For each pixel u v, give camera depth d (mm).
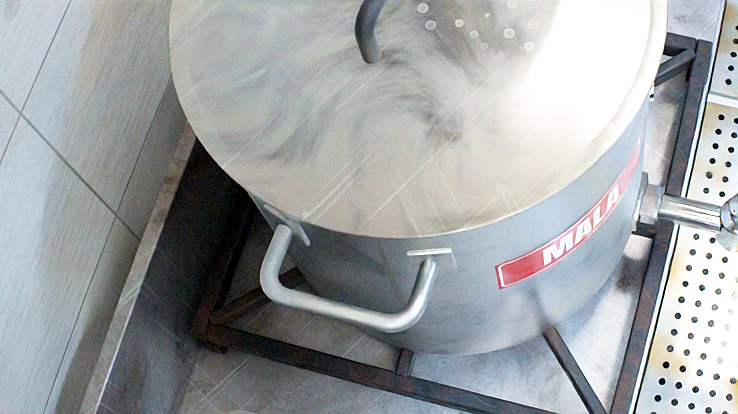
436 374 1115
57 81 879
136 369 1023
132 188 1043
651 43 779
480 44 785
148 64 1018
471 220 754
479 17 792
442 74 782
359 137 778
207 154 1071
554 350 1046
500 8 793
